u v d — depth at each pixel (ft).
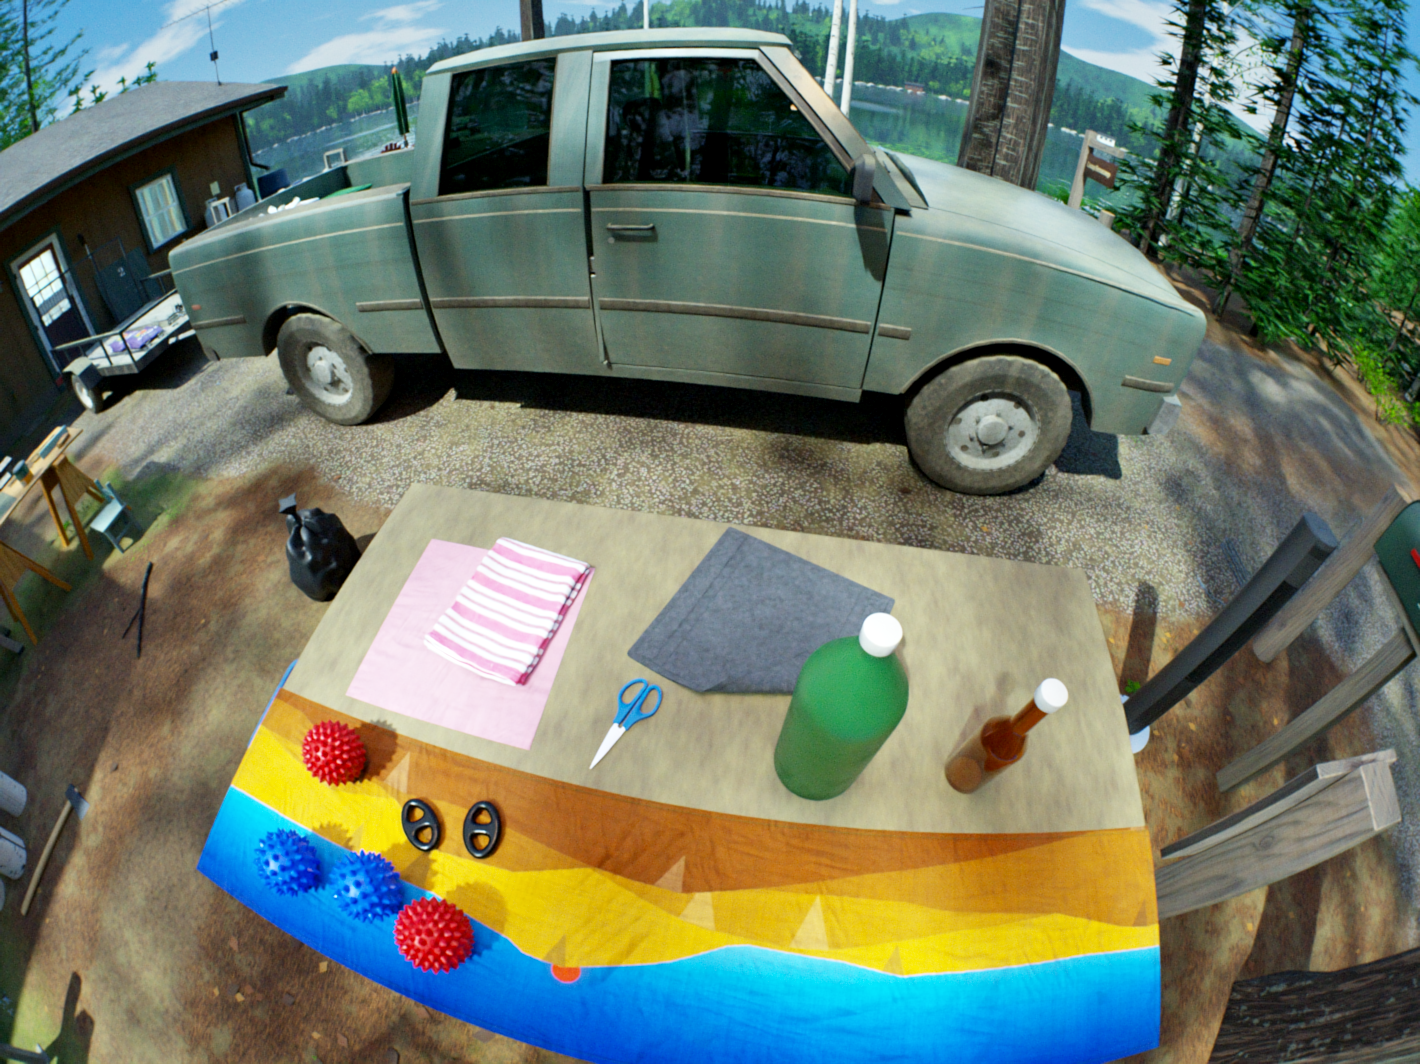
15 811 2.945
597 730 2.181
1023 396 6.799
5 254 7.476
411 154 10.314
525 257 6.460
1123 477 8.763
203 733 4.919
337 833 1.739
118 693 4.985
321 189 10.110
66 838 3.218
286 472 8.442
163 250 16.349
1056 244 5.618
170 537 7.214
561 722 2.198
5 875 2.214
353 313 7.354
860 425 9.439
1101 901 1.566
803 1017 1.398
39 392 11.266
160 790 4.235
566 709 2.241
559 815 1.915
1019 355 6.454
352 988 3.343
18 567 4.751
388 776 1.950
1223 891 1.518
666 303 6.702
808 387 7.440
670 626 2.540
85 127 10.078
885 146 46.777
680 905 1.695
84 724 4.474
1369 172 9.887
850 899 1.703
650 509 7.893
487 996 1.392
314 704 2.136
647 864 1.800
